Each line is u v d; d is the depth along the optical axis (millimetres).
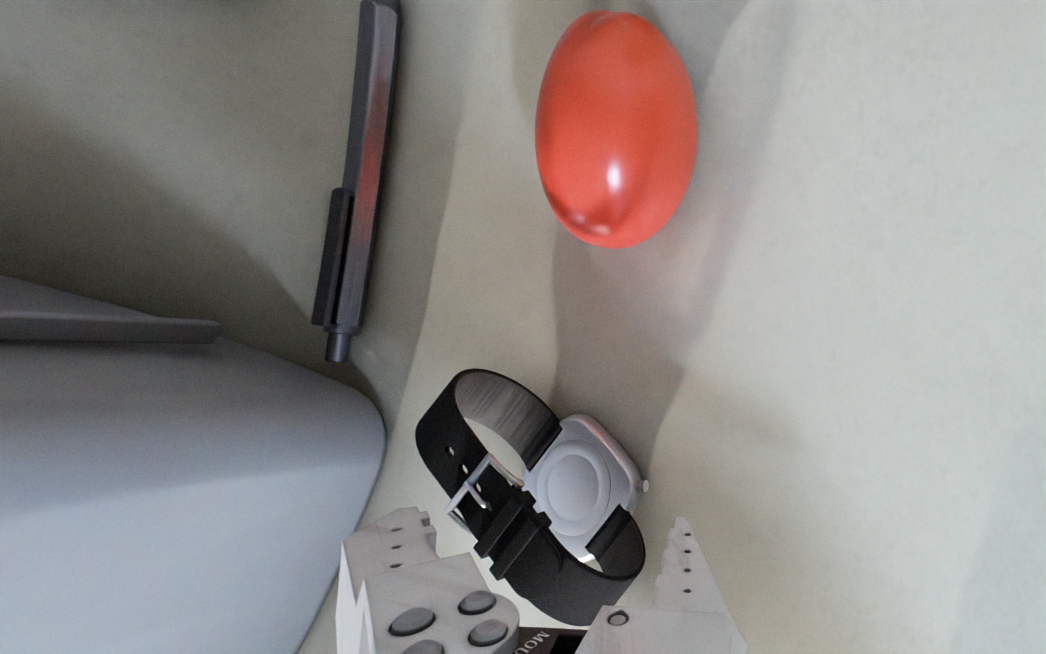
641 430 247
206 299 276
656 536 244
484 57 265
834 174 240
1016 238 228
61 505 194
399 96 270
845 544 232
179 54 281
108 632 212
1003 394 226
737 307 243
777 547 236
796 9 245
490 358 258
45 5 286
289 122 275
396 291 266
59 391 204
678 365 246
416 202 266
